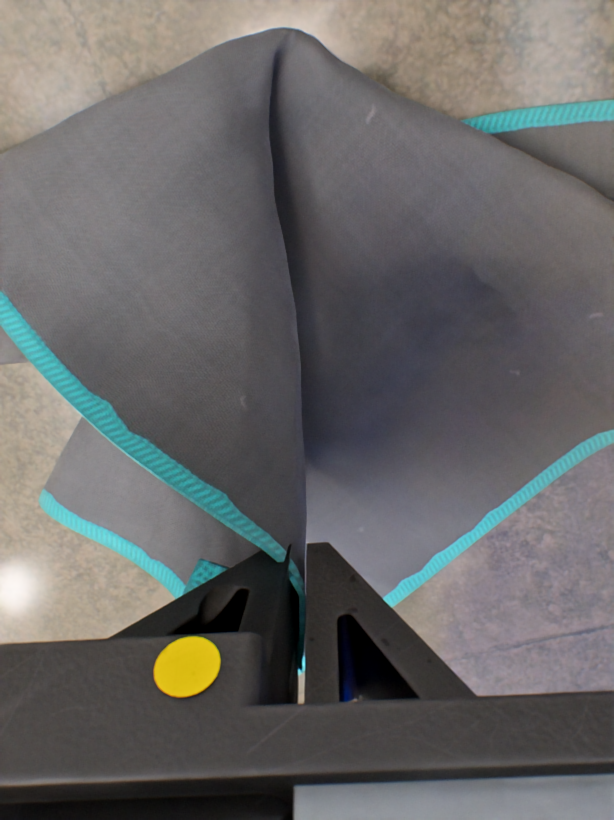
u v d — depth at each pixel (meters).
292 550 0.125
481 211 0.153
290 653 0.111
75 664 0.078
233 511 0.121
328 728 0.069
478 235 0.156
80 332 0.135
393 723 0.069
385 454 0.184
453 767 0.065
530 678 0.225
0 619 0.232
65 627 0.231
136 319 0.136
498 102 0.159
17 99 0.166
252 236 0.143
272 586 0.107
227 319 0.138
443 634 0.221
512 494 0.197
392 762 0.066
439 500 0.195
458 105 0.160
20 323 0.136
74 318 0.136
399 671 0.102
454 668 0.226
